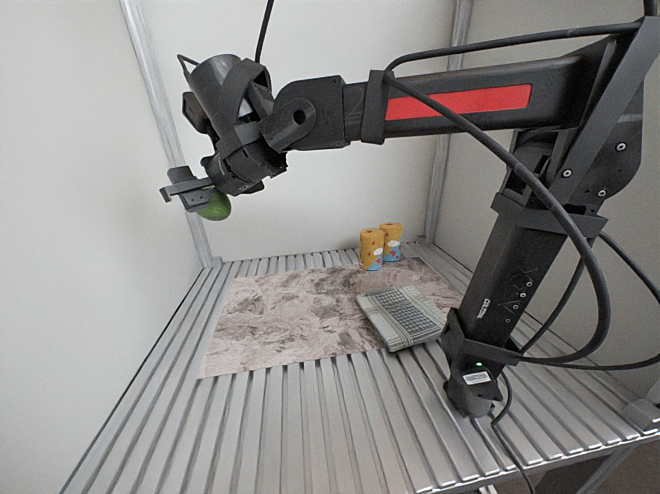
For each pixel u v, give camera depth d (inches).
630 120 6.83
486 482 12.32
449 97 7.94
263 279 28.58
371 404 15.10
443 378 16.97
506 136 22.17
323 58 25.25
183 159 26.74
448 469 12.08
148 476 12.28
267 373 17.87
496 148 5.53
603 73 6.53
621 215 14.89
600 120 6.83
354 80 26.55
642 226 14.03
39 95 12.86
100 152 16.60
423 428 13.77
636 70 6.21
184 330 21.57
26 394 10.89
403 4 24.44
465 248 29.21
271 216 31.48
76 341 13.49
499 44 6.57
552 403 14.73
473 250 27.90
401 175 32.01
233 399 15.72
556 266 19.00
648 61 6.09
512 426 13.69
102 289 15.59
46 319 12.06
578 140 7.16
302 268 30.74
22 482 10.42
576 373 16.44
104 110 17.37
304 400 15.95
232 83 8.92
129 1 20.42
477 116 7.99
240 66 9.13
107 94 17.83
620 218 14.95
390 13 24.58
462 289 25.46
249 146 9.81
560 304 9.68
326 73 25.85
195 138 26.41
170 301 23.32
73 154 14.52
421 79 7.87
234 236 31.81
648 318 14.18
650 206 13.64
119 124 18.78
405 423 14.04
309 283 27.44
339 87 8.25
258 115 10.23
